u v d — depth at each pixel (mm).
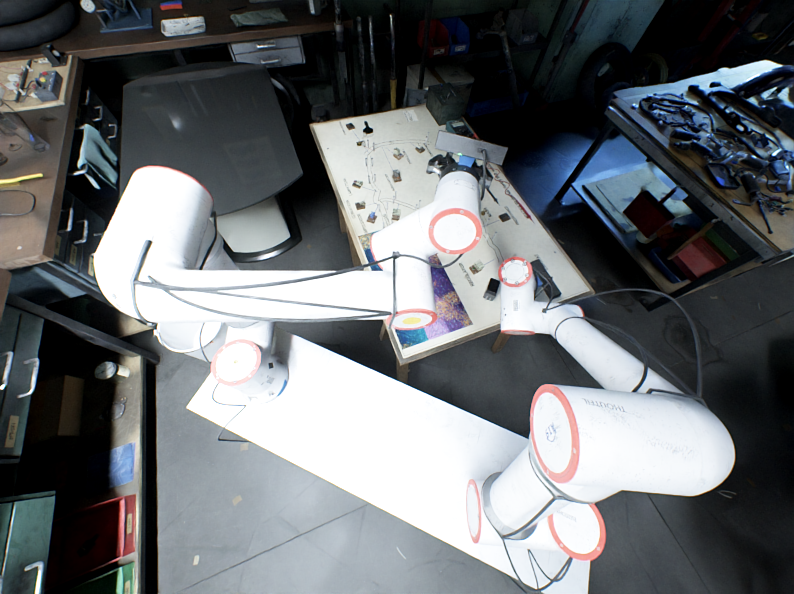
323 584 1291
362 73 2382
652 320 1955
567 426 363
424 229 475
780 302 2065
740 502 1504
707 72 3489
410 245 490
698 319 1974
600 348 573
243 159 1416
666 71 2677
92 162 1346
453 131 1445
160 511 1381
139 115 1529
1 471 1267
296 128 2516
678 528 1442
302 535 1364
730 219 1442
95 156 1369
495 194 1316
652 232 1782
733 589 1347
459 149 537
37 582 809
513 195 1318
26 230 1059
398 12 2350
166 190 465
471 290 1085
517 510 535
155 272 412
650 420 358
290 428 880
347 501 1430
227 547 1333
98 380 1482
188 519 1372
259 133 1508
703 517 1467
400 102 2794
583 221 2330
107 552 1186
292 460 842
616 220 2082
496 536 618
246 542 1344
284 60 1983
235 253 2015
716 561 1390
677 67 3061
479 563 1347
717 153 1628
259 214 1784
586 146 2761
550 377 1751
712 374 1804
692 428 355
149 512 1378
